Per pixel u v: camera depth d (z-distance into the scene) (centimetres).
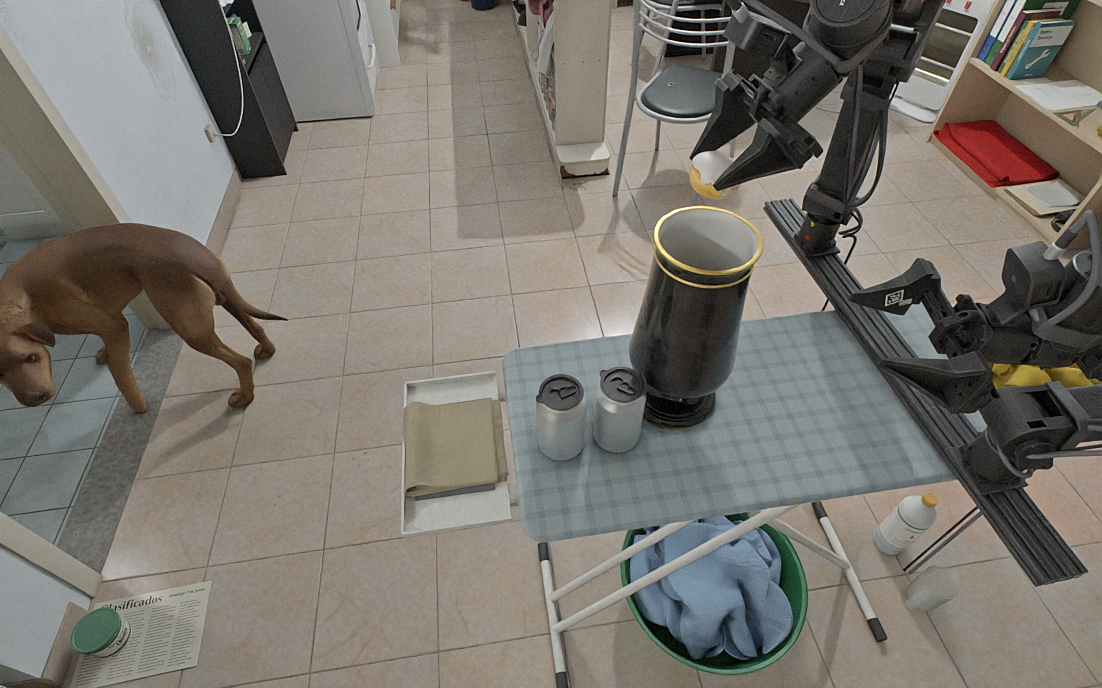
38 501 172.4
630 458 81.7
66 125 164.6
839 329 97.4
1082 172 255.2
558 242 249.2
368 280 234.7
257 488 174.5
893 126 310.2
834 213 97.6
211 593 154.4
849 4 49.3
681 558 123.1
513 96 337.2
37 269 159.8
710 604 132.2
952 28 288.8
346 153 298.3
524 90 342.0
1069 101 238.3
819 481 79.0
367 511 169.2
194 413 192.7
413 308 223.9
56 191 173.2
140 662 143.4
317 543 163.1
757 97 58.9
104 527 166.9
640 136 306.2
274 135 275.2
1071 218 229.8
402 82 350.5
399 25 408.9
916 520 144.9
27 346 150.7
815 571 156.5
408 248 247.7
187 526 166.8
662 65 362.1
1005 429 67.7
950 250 243.0
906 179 277.5
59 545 163.5
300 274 237.5
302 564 159.2
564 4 236.6
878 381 90.1
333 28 286.8
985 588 153.1
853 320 95.9
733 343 73.9
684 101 234.0
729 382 90.3
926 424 83.0
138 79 204.9
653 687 138.9
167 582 156.5
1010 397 68.7
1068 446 66.9
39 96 155.6
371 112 320.2
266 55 277.4
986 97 284.4
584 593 153.4
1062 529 163.4
